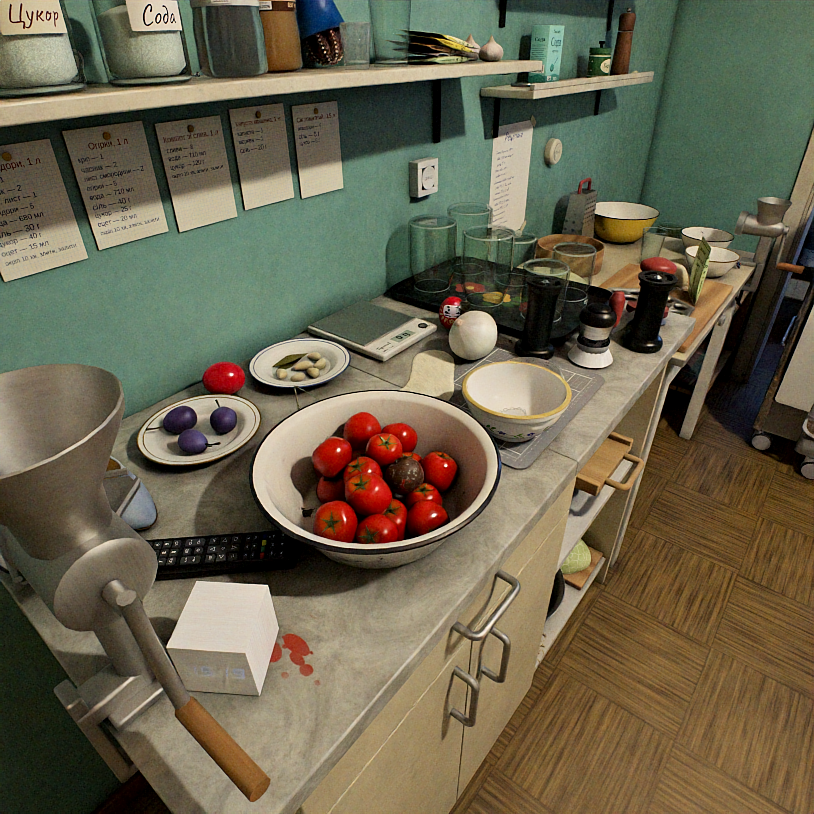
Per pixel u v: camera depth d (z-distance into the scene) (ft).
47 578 1.142
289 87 2.125
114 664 1.504
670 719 4.150
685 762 3.890
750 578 5.229
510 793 3.759
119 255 2.481
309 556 2.012
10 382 1.201
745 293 6.902
